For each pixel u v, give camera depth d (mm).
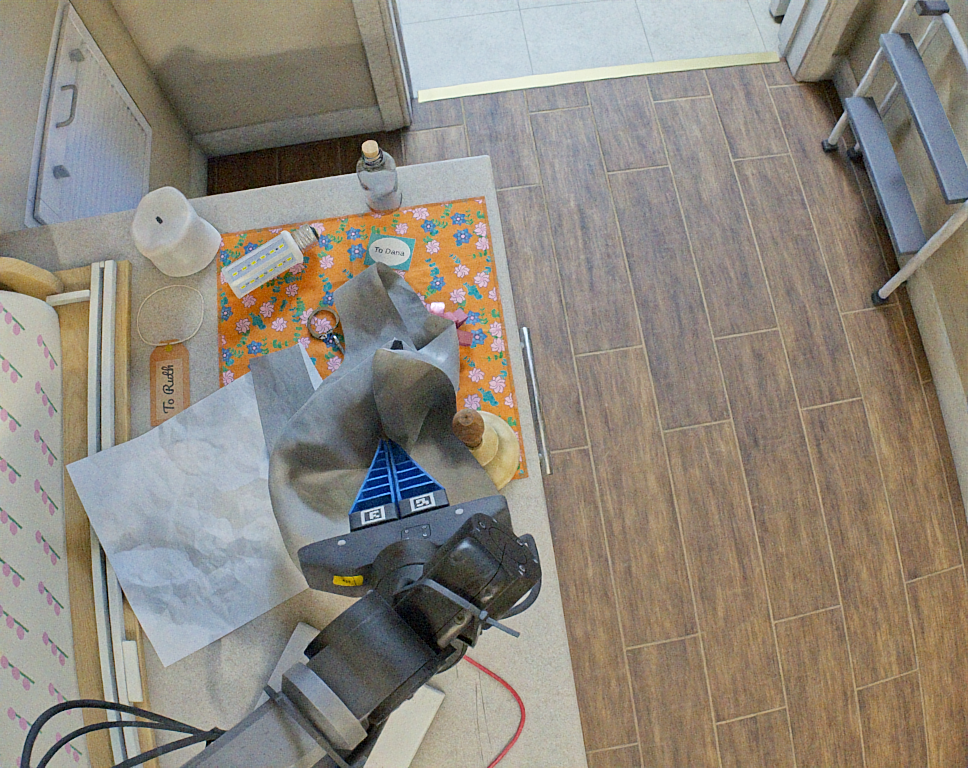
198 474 787
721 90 2025
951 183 1390
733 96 2018
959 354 1629
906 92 1467
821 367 1752
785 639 1537
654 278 1838
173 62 1650
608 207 1906
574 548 1623
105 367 802
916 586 1562
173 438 800
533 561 514
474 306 847
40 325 794
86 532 752
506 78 2046
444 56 2076
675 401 1733
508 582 466
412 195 898
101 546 737
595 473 1681
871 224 1879
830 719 1467
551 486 1672
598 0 2138
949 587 1556
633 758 1459
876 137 1693
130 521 756
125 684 682
